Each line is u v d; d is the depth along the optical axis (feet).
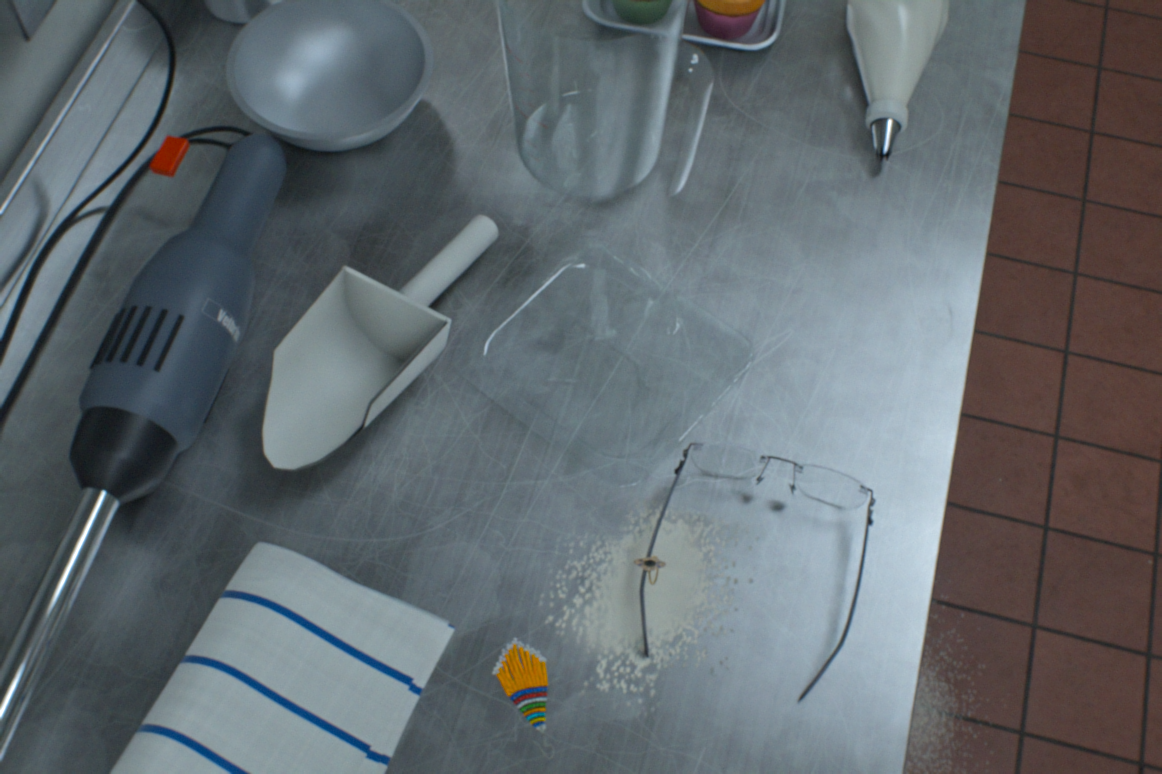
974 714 6.018
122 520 3.146
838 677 3.002
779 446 3.291
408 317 3.265
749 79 3.894
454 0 4.021
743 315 3.482
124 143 3.712
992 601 6.291
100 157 3.685
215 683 2.871
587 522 3.175
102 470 2.987
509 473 3.235
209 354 3.152
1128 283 7.229
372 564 3.108
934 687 6.075
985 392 6.862
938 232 3.634
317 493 3.194
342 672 2.951
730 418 3.327
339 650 2.970
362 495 3.195
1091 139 7.733
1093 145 7.711
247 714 2.879
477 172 3.695
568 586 3.093
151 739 2.800
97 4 3.663
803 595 3.098
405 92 3.763
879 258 3.585
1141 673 6.135
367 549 3.126
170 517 3.153
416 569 3.104
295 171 3.679
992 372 6.924
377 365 3.351
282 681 2.928
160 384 3.049
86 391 3.057
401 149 3.728
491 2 4.021
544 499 3.203
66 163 3.568
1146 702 6.067
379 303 3.286
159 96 3.801
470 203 3.640
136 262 3.514
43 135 3.464
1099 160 7.656
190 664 2.909
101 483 2.992
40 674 2.831
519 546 3.140
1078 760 5.926
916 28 3.771
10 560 3.089
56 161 3.519
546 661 3.002
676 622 3.055
